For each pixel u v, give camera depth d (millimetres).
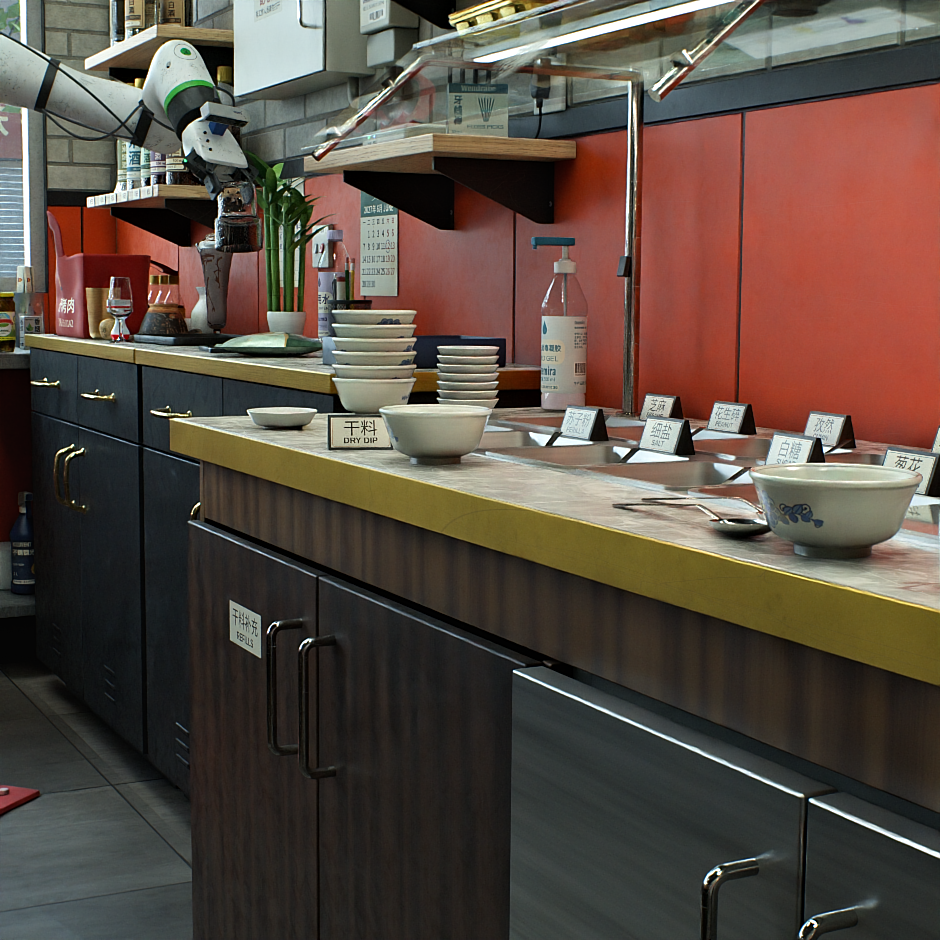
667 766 1114
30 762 3496
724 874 1015
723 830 1059
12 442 4652
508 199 2476
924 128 1782
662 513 1241
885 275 1849
